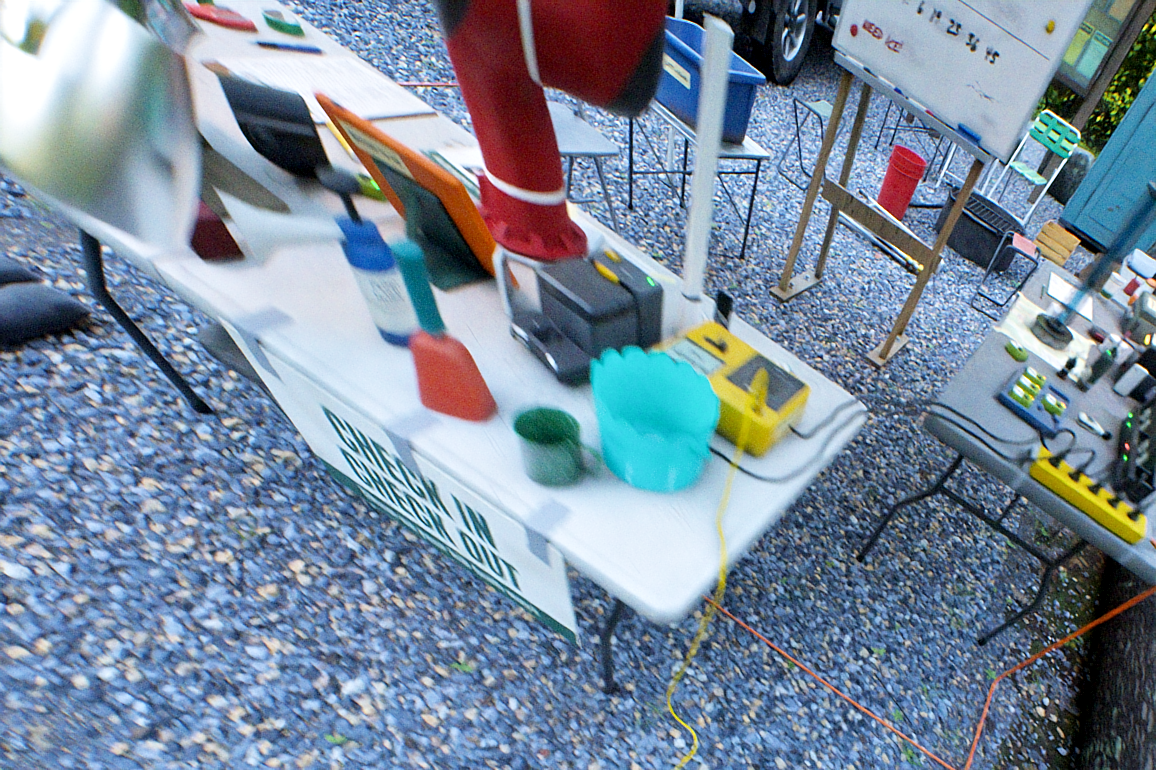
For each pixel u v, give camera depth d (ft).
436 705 3.772
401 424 2.146
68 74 1.445
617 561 2.175
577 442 2.128
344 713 3.569
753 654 4.945
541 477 2.178
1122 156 16.379
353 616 3.890
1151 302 6.426
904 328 9.347
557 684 4.183
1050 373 4.951
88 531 3.590
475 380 2.173
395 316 2.234
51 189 1.541
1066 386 4.923
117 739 3.099
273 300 2.246
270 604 3.744
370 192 2.780
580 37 2.152
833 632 5.432
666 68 6.870
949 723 5.361
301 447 4.413
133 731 3.116
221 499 3.996
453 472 2.143
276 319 2.197
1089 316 6.289
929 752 5.042
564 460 2.128
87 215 1.605
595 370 2.185
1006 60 5.962
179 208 1.748
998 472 3.822
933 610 6.161
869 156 14.989
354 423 2.256
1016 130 6.289
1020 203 18.607
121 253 2.220
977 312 11.663
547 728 3.957
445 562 4.379
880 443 7.593
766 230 9.984
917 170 12.021
